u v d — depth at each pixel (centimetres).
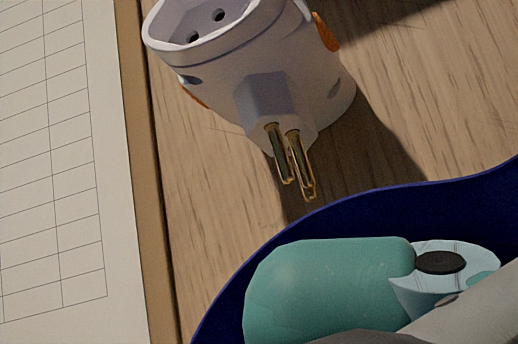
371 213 18.4
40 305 34.2
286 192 32.2
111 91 35.9
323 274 12.6
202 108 34.6
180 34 27.4
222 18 27.7
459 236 18.9
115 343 32.5
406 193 17.6
